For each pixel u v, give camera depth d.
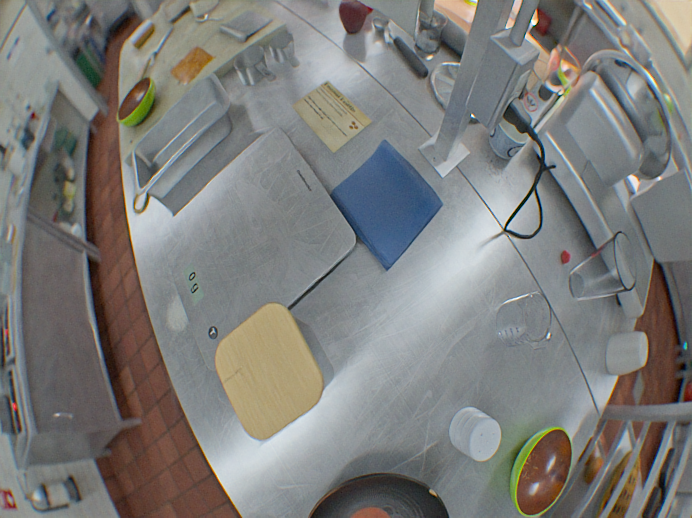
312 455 0.351
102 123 1.931
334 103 0.510
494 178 0.452
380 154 0.451
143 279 0.435
